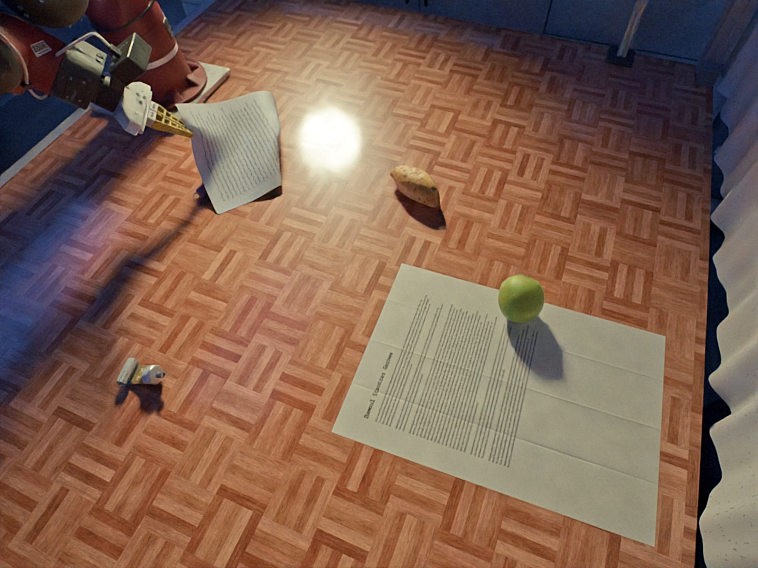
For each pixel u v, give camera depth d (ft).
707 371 4.927
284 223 2.800
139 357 2.347
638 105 3.321
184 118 2.777
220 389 2.245
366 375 2.264
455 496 1.960
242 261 2.656
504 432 2.098
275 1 4.262
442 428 2.116
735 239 2.398
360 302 2.489
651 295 2.464
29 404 2.226
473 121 3.263
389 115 3.321
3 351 2.385
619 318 2.395
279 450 2.083
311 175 3.014
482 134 3.187
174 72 3.295
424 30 3.923
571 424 2.108
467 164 3.032
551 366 2.262
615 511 1.908
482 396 2.191
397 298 2.495
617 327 2.366
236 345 2.370
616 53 3.612
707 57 3.391
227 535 1.901
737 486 1.761
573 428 2.098
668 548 1.830
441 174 2.988
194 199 2.928
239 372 2.290
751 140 2.678
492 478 1.993
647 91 3.407
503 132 3.193
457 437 2.092
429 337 2.365
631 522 1.884
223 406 2.199
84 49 2.430
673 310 2.411
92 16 2.930
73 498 1.992
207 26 4.057
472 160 3.051
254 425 2.146
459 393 2.203
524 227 2.736
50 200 2.962
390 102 3.402
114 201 2.940
